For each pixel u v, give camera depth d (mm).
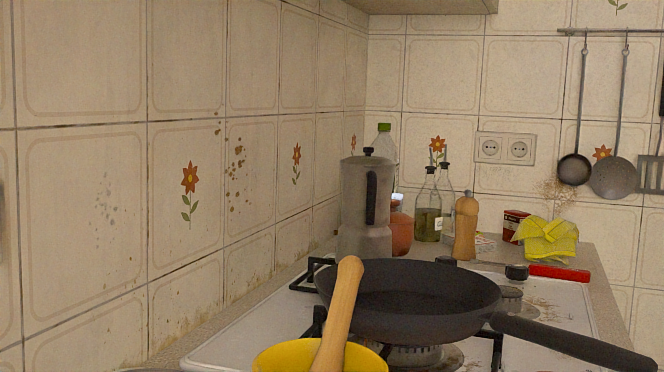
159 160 784
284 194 1189
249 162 1032
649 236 1511
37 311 607
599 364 619
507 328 689
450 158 1638
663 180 1487
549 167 1564
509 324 689
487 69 1582
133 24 713
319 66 1318
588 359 625
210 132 901
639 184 1462
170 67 791
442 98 1626
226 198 964
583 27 1501
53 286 625
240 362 772
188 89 835
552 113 1546
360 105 1644
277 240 1174
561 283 1159
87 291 674
